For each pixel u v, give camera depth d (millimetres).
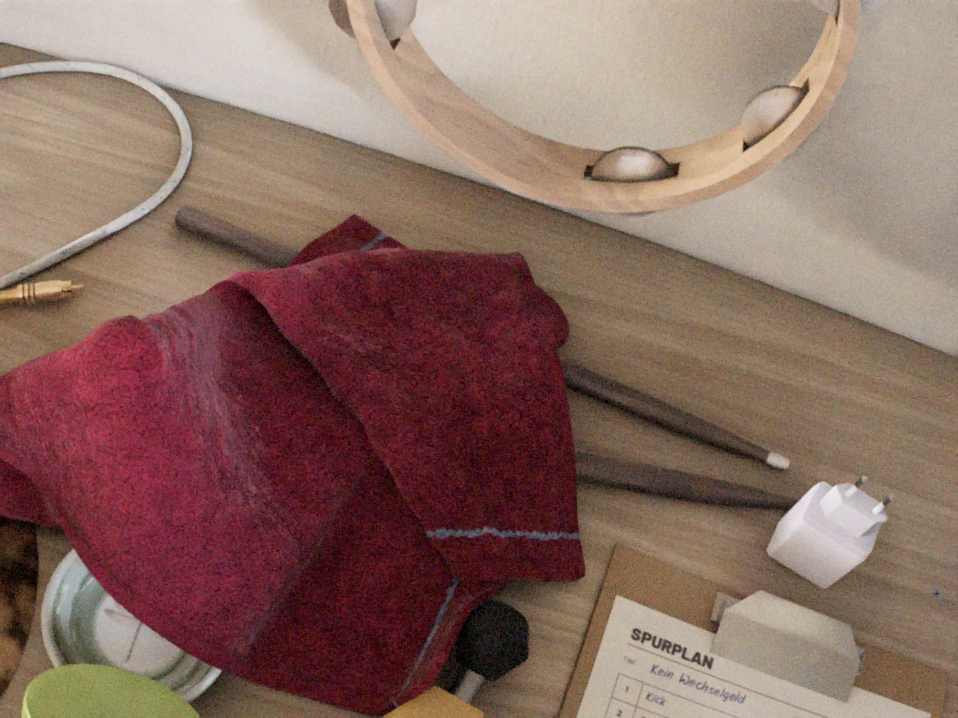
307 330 545
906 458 637
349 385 530
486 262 625
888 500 508
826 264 668
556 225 680
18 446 449
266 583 467
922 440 648
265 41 633
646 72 585
